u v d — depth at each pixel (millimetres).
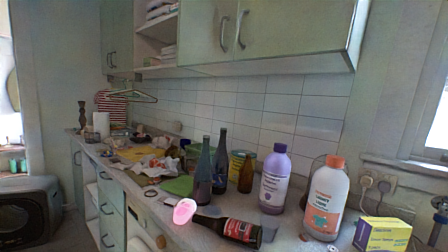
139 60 1385
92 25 1759
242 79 1099
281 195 654
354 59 630
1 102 2424
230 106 1178
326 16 512
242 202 735
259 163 1055
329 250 473
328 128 813
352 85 745
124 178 843
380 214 708
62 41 1622
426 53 606
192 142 1456
